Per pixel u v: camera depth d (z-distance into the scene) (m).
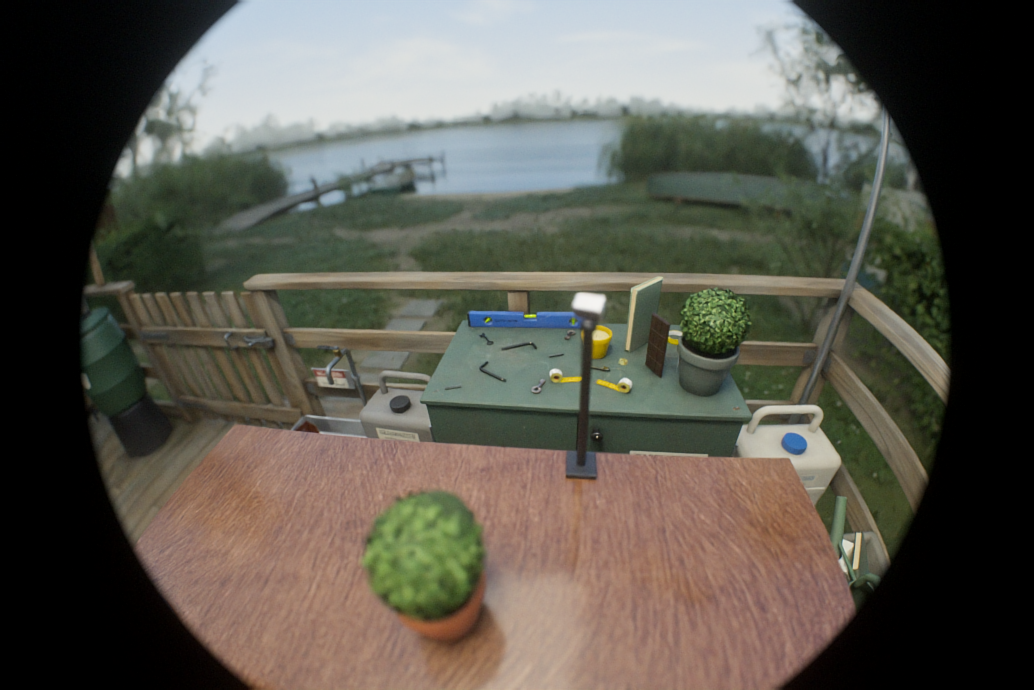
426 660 0.473
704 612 0.502
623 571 0.569
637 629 0.494
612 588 0.548
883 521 1.715
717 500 0.662
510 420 1.027
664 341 0.982
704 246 5.696
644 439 0.992
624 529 0.631
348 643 0.490
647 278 1.235
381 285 1.356
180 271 5.359
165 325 1.711
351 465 0.783
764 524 0.610
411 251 6.050
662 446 0.996
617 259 5.271
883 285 2.689
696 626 0.487
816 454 1.075
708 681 0.422
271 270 5.907
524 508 0.679
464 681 0.450
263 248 7.286
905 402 2.414
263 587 0.557
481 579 0.465
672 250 5.585
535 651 0.480
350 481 0.747
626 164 11.551
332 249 6.549
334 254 6.391
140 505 1.536
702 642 0.467
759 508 0.637
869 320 0.984
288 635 0.494
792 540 0.577
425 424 1.322
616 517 0.652
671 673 0.439
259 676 0.433
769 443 1.133
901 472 0.836
